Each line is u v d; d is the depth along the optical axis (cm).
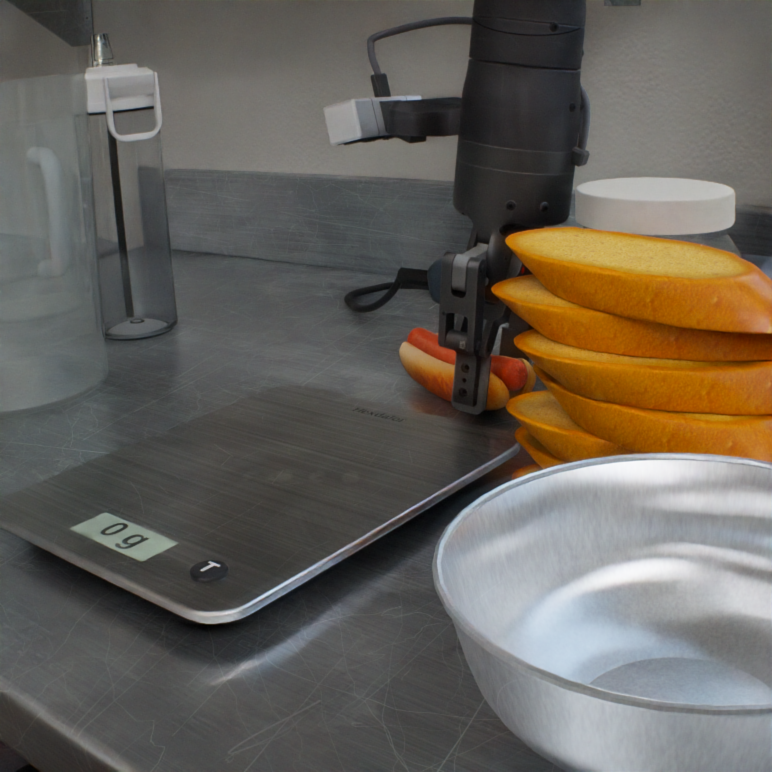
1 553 54.0
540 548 42.7
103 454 67.0
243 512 53.6
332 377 79.8
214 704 40.8
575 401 49.6
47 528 52.5
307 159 117.8
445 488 55.3
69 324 99.7
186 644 45.1
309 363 83.4
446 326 64.1
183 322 97.7
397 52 105.9
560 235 52.3
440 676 42.1
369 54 70.1
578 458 50.7
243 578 46.9
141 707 40.7
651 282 45.3
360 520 52.1
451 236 105.1
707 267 46.1
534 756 36.8
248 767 37.0
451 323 64.7
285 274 114.9
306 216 116.7
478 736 38.2
